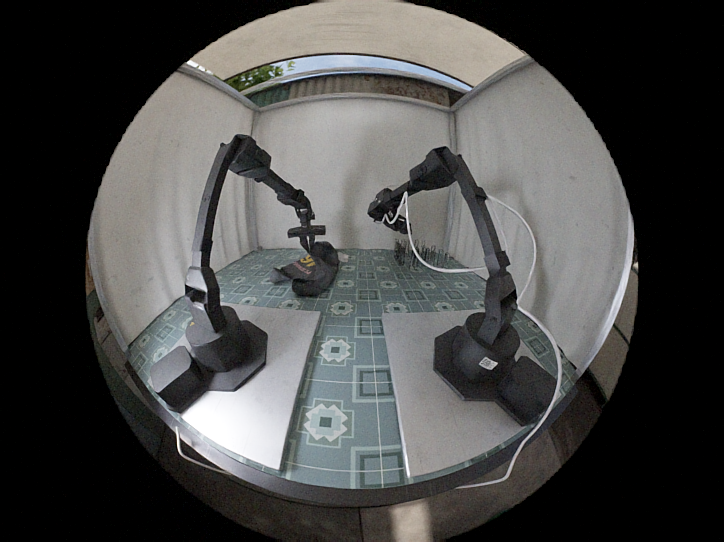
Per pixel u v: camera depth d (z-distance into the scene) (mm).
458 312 433
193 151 335
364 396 235
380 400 228
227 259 775
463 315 418
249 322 349
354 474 111
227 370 210
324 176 910
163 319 290
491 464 78
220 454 80
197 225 194
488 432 127
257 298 494
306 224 593
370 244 1083
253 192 894
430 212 1003
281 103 627
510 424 121
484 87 288
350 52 488
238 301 466
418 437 152
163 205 285
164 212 300
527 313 170
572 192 161
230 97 348
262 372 240
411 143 813
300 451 135
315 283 584
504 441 104
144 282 236
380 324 415
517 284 477
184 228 432
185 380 135
